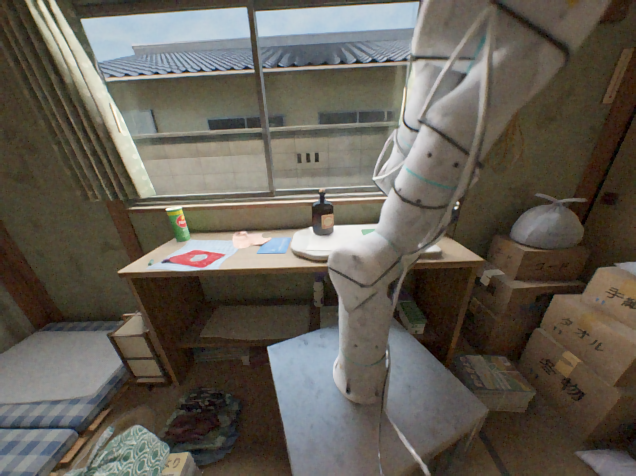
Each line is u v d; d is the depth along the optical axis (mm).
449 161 301
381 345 477
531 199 1166
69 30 820
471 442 544
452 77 318
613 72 934
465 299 877
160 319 998
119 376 1086
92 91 901
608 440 833
